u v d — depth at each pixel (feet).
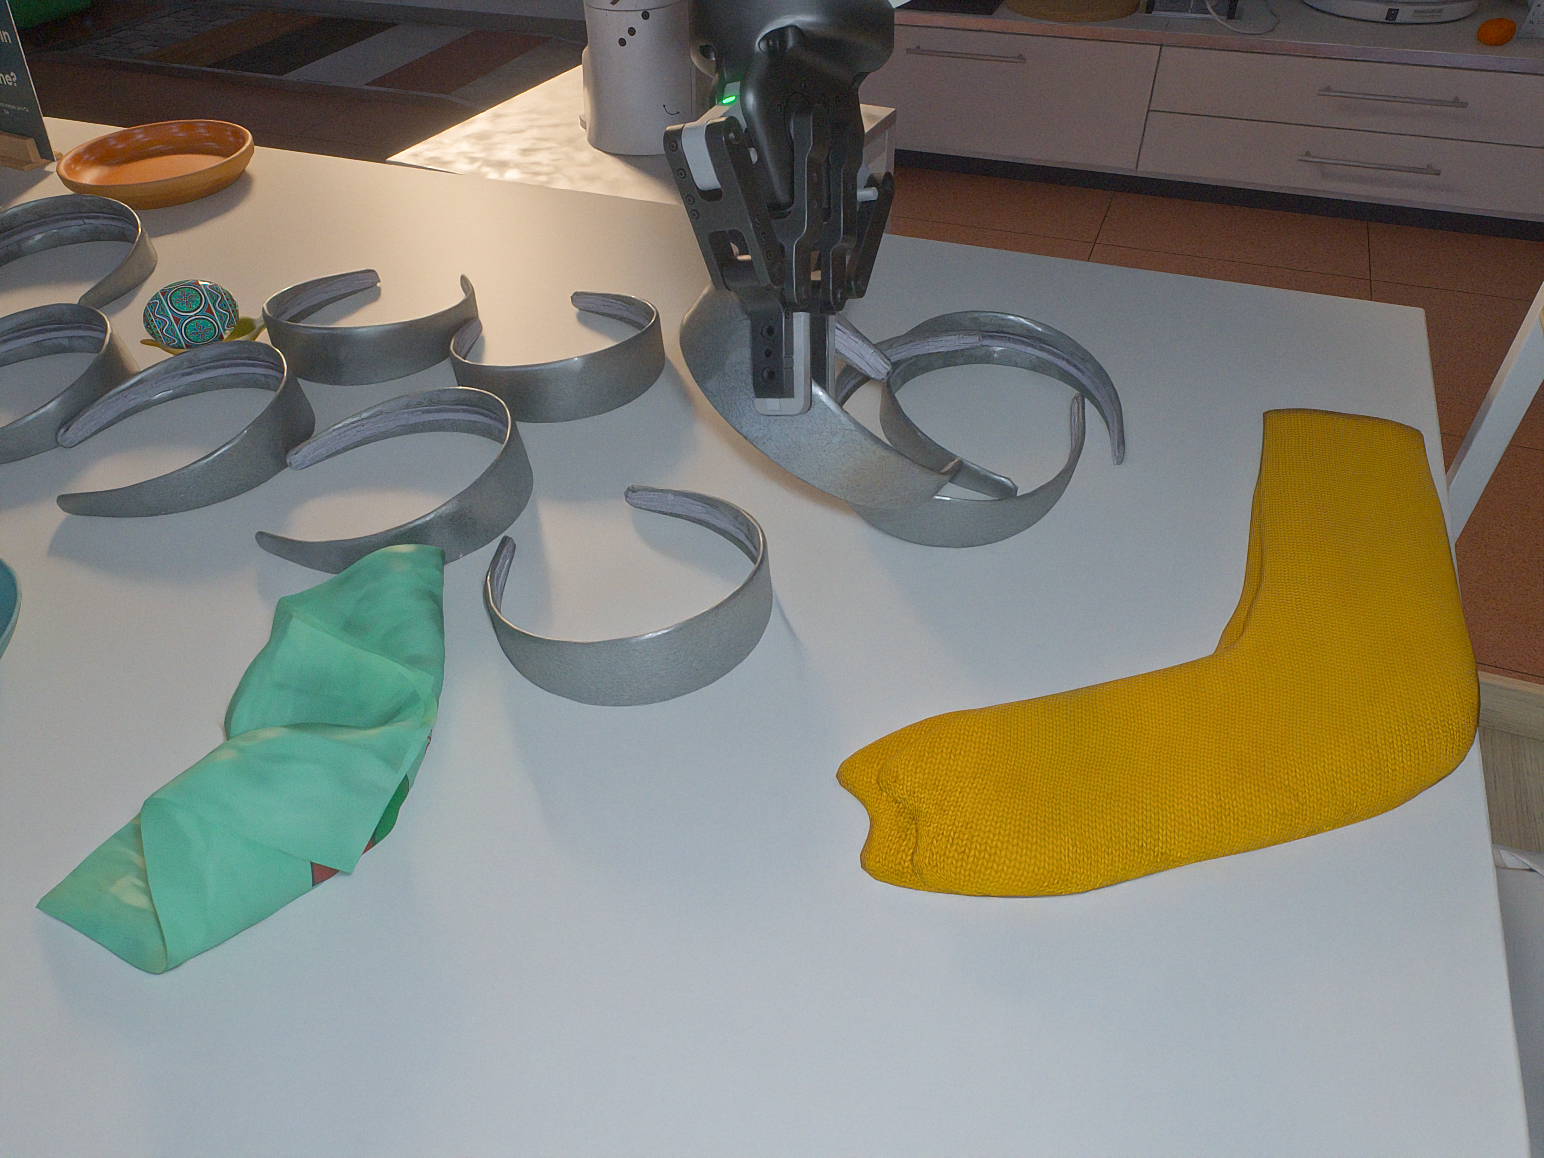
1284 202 8.493
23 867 1.345
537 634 1.636
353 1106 1.113
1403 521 1.684
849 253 1.429
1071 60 8.240
